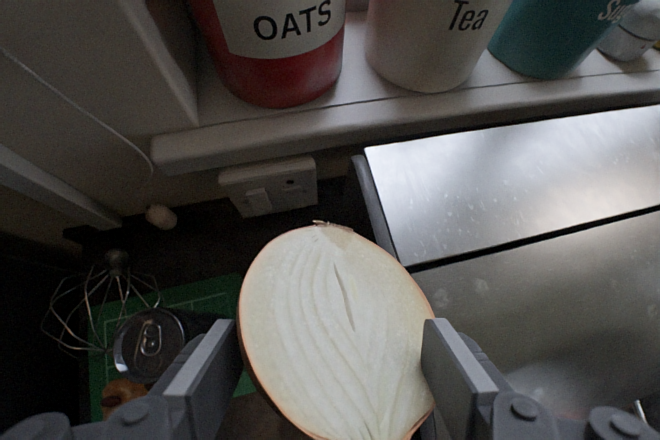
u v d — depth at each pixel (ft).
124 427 0.171
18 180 0.665
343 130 0.760
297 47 0.597
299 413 0.247
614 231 0.602
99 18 0.443
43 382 0.924
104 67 0.523
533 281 0.558
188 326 0.658
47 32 0.436
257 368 0.252
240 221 1.174
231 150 0.724
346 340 0.311
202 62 0.803
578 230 1.222
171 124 0.706
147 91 0.600
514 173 0.621
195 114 0.725
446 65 0.718
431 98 0.807
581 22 0.684
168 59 0.594
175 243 1.125
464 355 0.257
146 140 0.734
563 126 0.679
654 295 0.588
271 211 1.048
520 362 0.538
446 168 0.613
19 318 0.893
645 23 0.802
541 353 0.544
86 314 1.011
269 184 0.865
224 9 0.510
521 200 0.599
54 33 0.441
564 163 0.640
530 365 0.543
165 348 0.626
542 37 0.751
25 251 1.118
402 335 0.352
